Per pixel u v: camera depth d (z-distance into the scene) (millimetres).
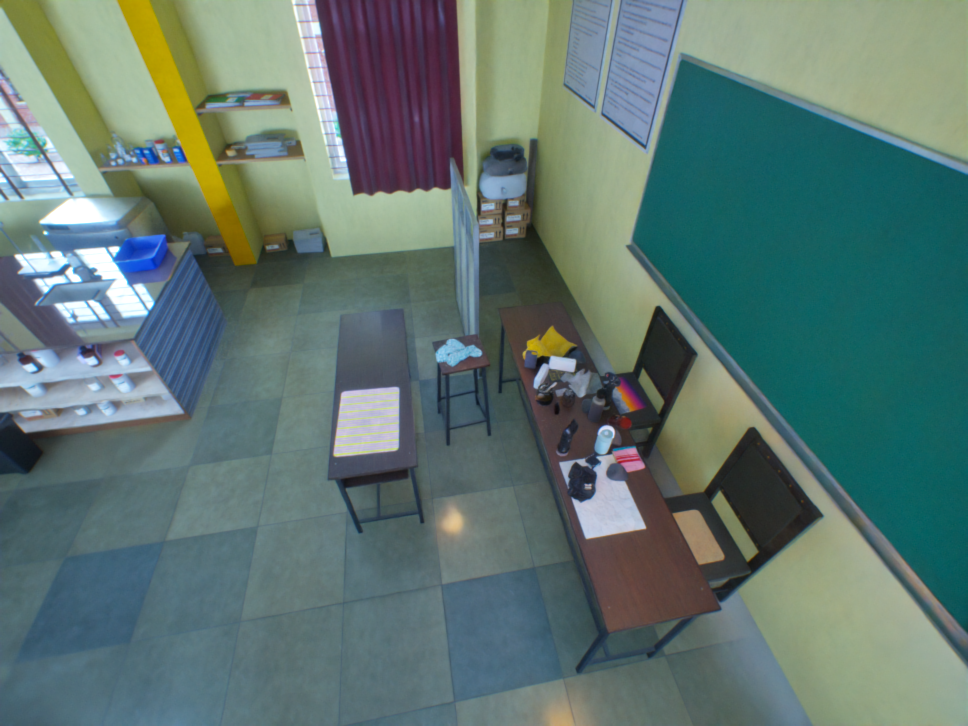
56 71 4030
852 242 1731
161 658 2462
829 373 1900
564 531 2988
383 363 3072
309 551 2889
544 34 4741
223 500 3148
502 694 2348
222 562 2838
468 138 4826
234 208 4913
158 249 3695
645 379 3532
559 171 4857
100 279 3543
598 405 2406
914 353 1562
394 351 3160
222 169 4715
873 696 1903
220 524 3020
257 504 3126
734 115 2248
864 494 1811
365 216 5230
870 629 1878
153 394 3423
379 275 5218
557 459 2337
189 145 4410
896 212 1563
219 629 2565
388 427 2672
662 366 2969
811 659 2214
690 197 2672
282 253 5574
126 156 4484
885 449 1704
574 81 4142
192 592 2709
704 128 2477
